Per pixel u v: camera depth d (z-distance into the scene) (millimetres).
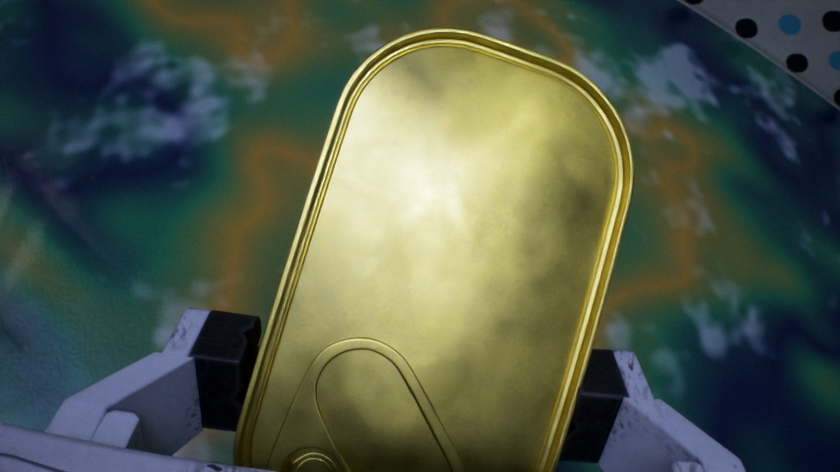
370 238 115
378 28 422
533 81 121
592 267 120
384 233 116
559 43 450
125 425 91
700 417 335
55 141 336
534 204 119
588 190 121
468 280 117
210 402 115
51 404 273
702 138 436
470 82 120
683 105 448
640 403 111
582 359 116
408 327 115
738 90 472
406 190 117
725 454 99
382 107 117
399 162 117
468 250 117
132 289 308
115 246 316
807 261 405
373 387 114
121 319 299
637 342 350
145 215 327
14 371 275
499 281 118
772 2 462
